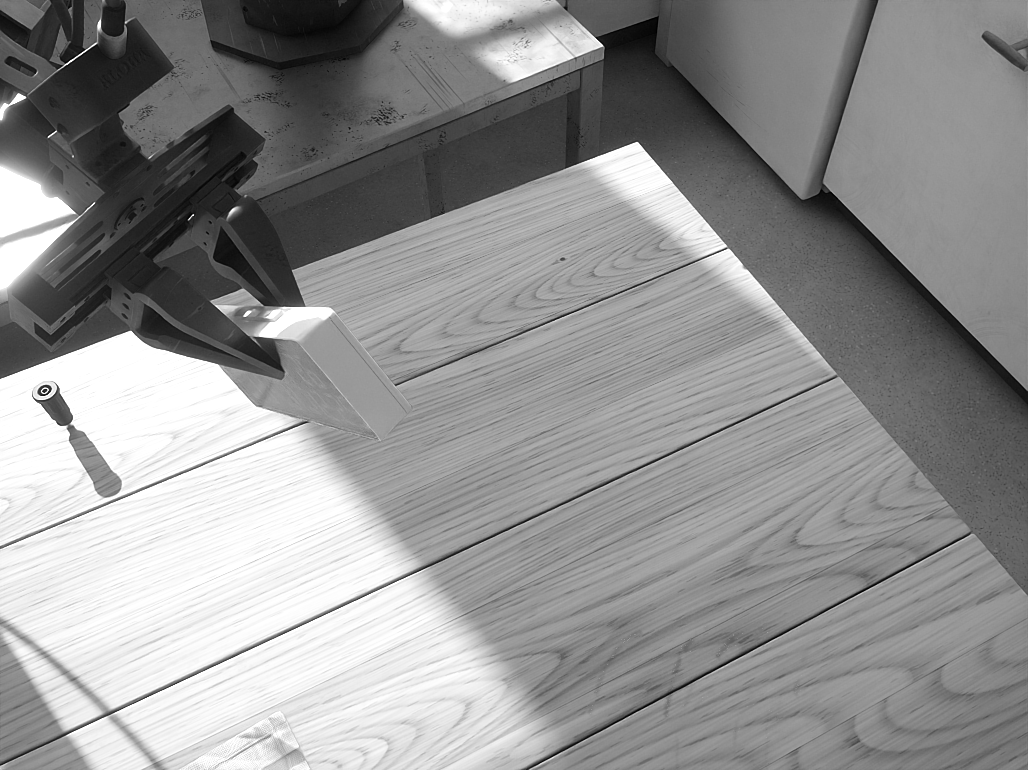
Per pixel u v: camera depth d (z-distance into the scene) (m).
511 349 0.850
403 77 1.012
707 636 0.703
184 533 0.757
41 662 0.702
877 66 1.820
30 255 0.883
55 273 0.488
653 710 0.674
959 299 1.862
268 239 0.511
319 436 0.804
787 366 0.834
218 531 0.757
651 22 2.539
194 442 0.803
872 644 0.697
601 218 0.935
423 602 0.722
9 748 0.669
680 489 0.770
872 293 2.067
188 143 0.509
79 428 0.813
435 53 1.033
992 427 1.877
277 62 1.015
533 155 2.324
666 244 0.914
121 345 0.861
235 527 0.759
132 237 0.487
